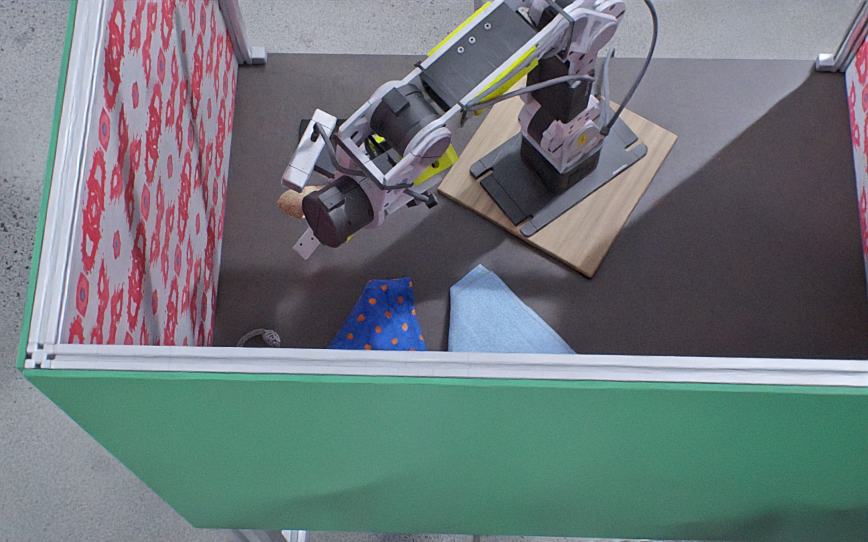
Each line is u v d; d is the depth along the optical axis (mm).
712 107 1733
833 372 923
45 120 2781
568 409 975
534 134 1543
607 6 1300
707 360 923
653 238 1666
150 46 1285
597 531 1485
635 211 1680
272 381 926
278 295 1650
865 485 1200
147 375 930
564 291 1643
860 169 1669
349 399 967
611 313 1630
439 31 2837
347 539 2440
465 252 1665
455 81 1242
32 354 939
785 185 1689
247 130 1737
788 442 1052
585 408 971
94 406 1008
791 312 1625
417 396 953
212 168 1607
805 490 1230
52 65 2829
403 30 2841
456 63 1247
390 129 1236
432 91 1280
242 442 1111
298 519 1468
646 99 1740
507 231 1675
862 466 1126
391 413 1002
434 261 1662
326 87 1758
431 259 1663
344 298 1646
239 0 2879
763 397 927
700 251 1658
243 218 1690
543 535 1522
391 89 1228
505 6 1257
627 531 1478
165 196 1360
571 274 1651
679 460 1127
